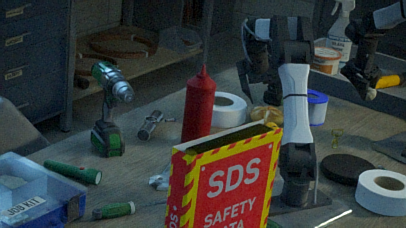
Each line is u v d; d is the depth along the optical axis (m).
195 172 1.528
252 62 2.297
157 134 2.335
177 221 1.581
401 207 2.027
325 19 5.480
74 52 4.019
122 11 5.342
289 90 1.962
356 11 5.331
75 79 4.267
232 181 1.620
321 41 3.195
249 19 2.282
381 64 3.117
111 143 2.155
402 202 2.020
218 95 2.504
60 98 4.060
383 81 2.888
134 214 1.922
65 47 3.951
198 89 2.177
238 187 1.643
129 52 4.779
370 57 2.546
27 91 3.837
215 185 1.588
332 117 2.582
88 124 4.321
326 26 5.495
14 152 2.421
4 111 2.328
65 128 4.183
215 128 2.412
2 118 2.331
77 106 4.522
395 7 2.372
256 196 1.701
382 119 2.612
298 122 1.953
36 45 3.773
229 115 2.406
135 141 2.279
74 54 4.024
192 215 1.577
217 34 5.625
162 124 2.401
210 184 1.575
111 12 5.249
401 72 2.944
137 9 5.336
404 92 2.913
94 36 5.079
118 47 4.931
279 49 1.959
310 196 2.035
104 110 2.176
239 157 1.603
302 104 1.959
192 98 2.196
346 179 2.149
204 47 5.042
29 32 3.648
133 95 2.038
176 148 1.528
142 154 2.210
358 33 2.546
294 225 1.919
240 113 2.427
